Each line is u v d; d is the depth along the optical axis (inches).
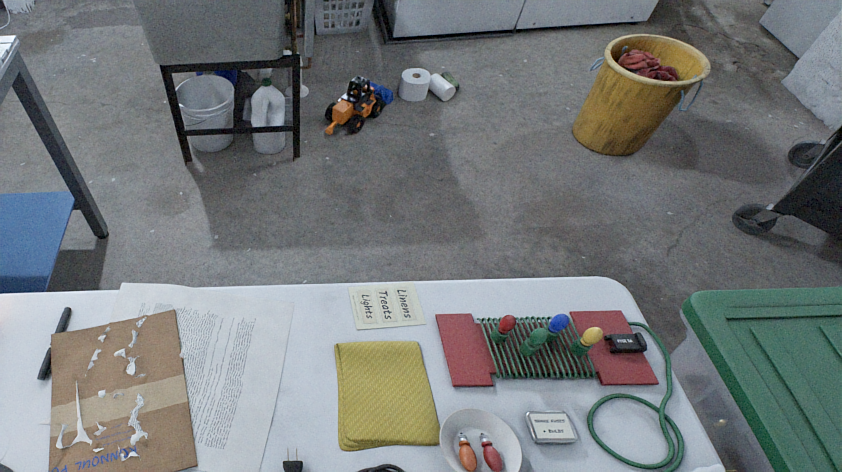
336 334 32.63
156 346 32.64
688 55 75.23
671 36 102.29
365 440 28.28
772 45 98.65
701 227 72.52
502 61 100.64
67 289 72.07
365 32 110.71
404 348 31.38
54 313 34.92
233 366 31.56
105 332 33.29
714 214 73.83
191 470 27.94
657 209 75.00
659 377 29.81
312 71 102.78
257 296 34.81
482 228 74.67
